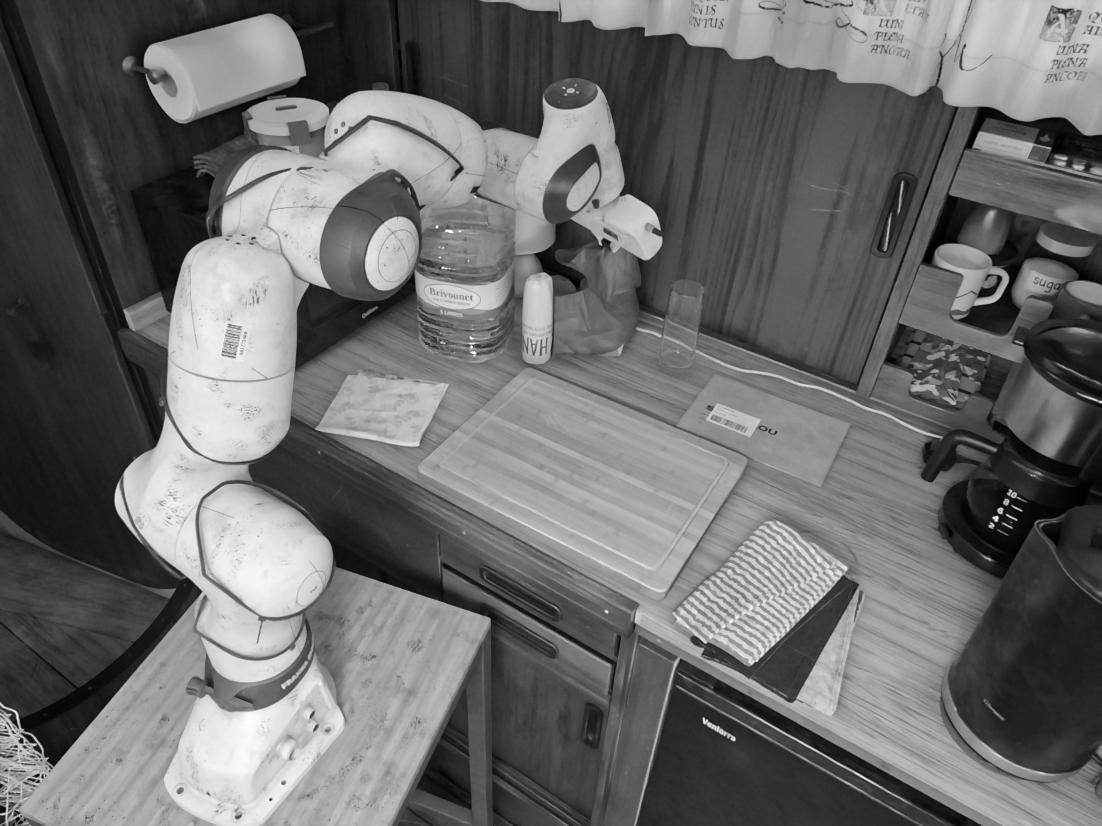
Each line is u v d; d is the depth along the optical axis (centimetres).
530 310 134.0
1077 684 77.4
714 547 111.0
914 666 97.9
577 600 106.7
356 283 70.9
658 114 132.2
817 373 140.6
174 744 99.6
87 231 134.4
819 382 140.5
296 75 138.8
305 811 94.1
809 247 129.8
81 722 171.2
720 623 95.7
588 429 125.4
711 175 132.7
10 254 142.4
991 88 83.7
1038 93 80.2
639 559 106.1
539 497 113.9
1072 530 77.4
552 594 109.3
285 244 72.1
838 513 116.8
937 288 121.2
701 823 123.3
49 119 122.1
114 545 196.6
